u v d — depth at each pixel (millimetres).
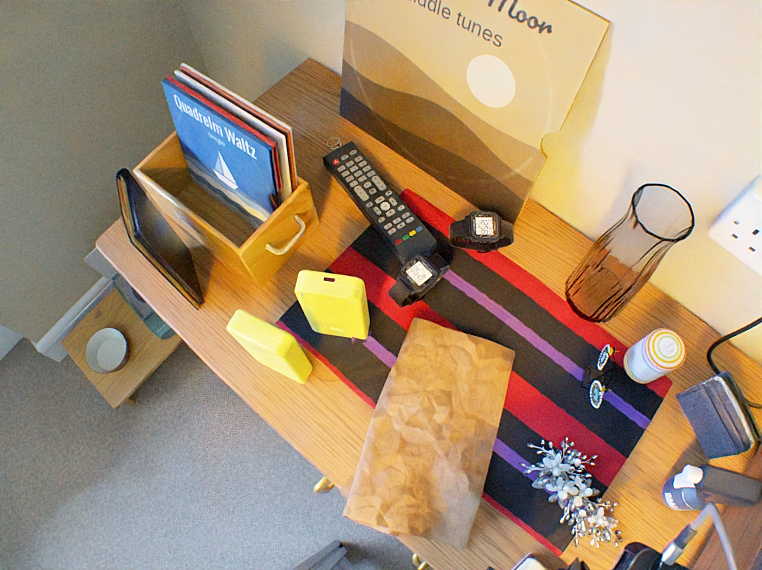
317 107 782
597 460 569
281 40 856
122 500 1209
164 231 579
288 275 670
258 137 526
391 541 1177
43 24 796
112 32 924
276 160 546
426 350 604
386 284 662
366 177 699
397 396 589
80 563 1138
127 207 494
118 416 1298
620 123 513
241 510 1206
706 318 635
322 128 765
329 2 688
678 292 641
